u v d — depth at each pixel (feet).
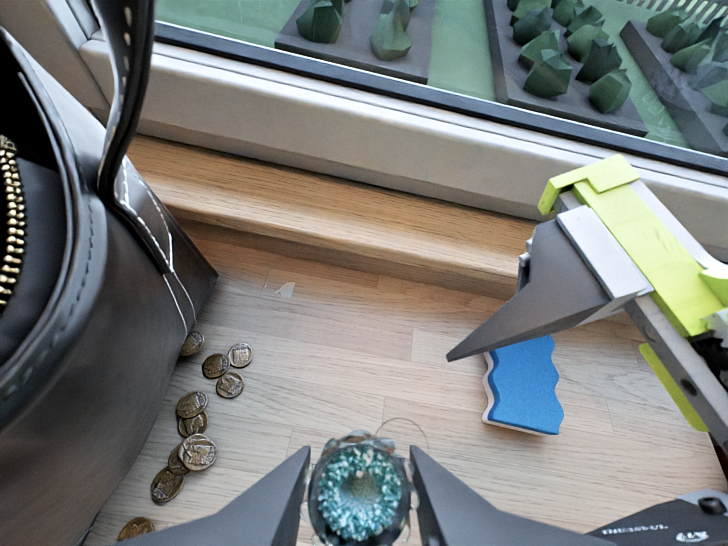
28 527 0.331
